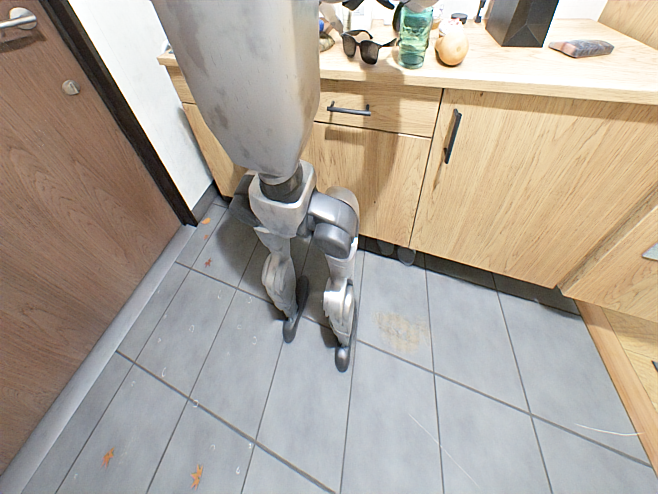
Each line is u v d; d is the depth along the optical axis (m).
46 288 0.752
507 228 0.675
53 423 0.758
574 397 0.703
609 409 0.680
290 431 0.704
